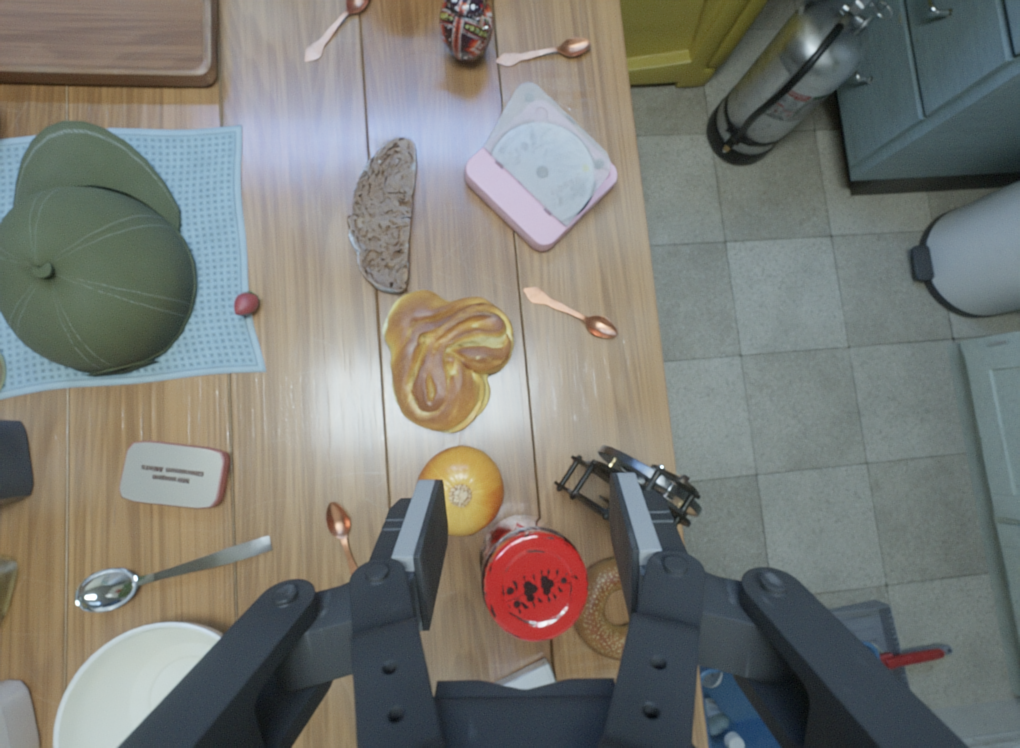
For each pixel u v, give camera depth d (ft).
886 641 4.526
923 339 4.906
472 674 1.903
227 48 2.089
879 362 4.841
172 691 0.317
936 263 4.805
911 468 4.750
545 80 2.194
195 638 1.777
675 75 4.752
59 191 1.728
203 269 1.979
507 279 2.082
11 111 1.987
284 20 2.123
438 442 1.987
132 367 1.872
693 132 4.940
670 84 4.976
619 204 2.160
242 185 2.032
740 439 4.639
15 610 1.798
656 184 4.846
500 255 2.091
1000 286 4.410
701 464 4.583
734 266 4.822
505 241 2.099
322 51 2.115
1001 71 3.388
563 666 1.933
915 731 0.272
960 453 4.808
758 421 4.673
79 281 1.648
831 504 4.645
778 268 4.859
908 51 3.949
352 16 2.151
